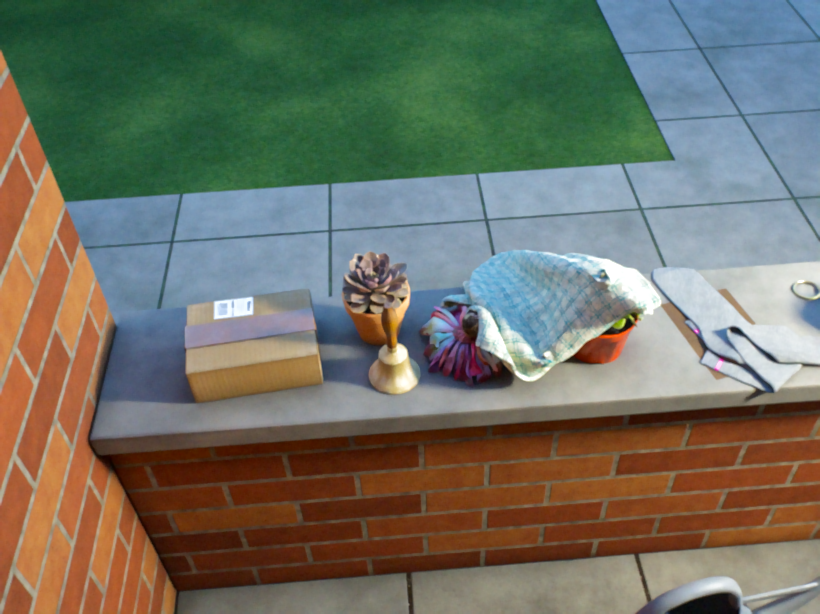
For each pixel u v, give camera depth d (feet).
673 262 7.695
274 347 4.264
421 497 4.976
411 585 5.585
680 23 10.847
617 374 4.388
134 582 4.763
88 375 4.293
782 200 8.272
